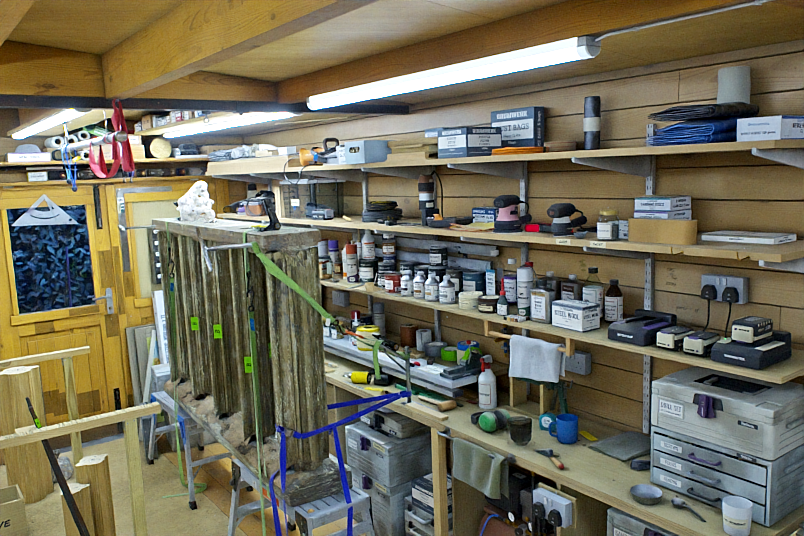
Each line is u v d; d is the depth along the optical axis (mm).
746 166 2289
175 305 4248
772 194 2230
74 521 2768
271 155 4207
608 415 2868
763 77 2210
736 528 1992
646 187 2575
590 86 2748
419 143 3096
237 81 3089
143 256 5078
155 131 4473
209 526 3722
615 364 2808
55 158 4438
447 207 3542
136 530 2788
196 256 3879
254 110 3147
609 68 2618
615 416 2839
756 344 2050
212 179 5301
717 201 2381
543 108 2897
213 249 2709
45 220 4658
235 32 1724
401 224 3325
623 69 2618
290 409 2887
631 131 2622
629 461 2526
